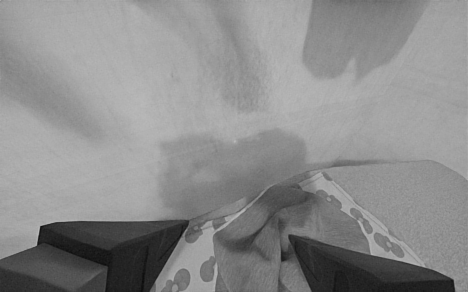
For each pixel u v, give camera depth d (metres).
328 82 0.234
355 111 0.356
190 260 0.147
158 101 0.142
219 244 0.151
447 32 0.215
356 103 0.329
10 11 0.062
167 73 0.128
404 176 0.232
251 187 0.387
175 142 0.185
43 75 0.086
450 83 0.234
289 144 0.318
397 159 0.374
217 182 0.296
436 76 0.251
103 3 0.079
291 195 0.206
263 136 0.258
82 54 0.091
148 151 0.176
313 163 0.480
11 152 0.102
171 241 0.060
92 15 0.080
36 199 0.142
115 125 0.137
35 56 0.077
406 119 0.330
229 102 0.180
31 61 0.077
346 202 0.197
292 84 0.203
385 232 0.159
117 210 0.222
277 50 0.159
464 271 0.117
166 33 0.108
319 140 0.375
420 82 0.281
